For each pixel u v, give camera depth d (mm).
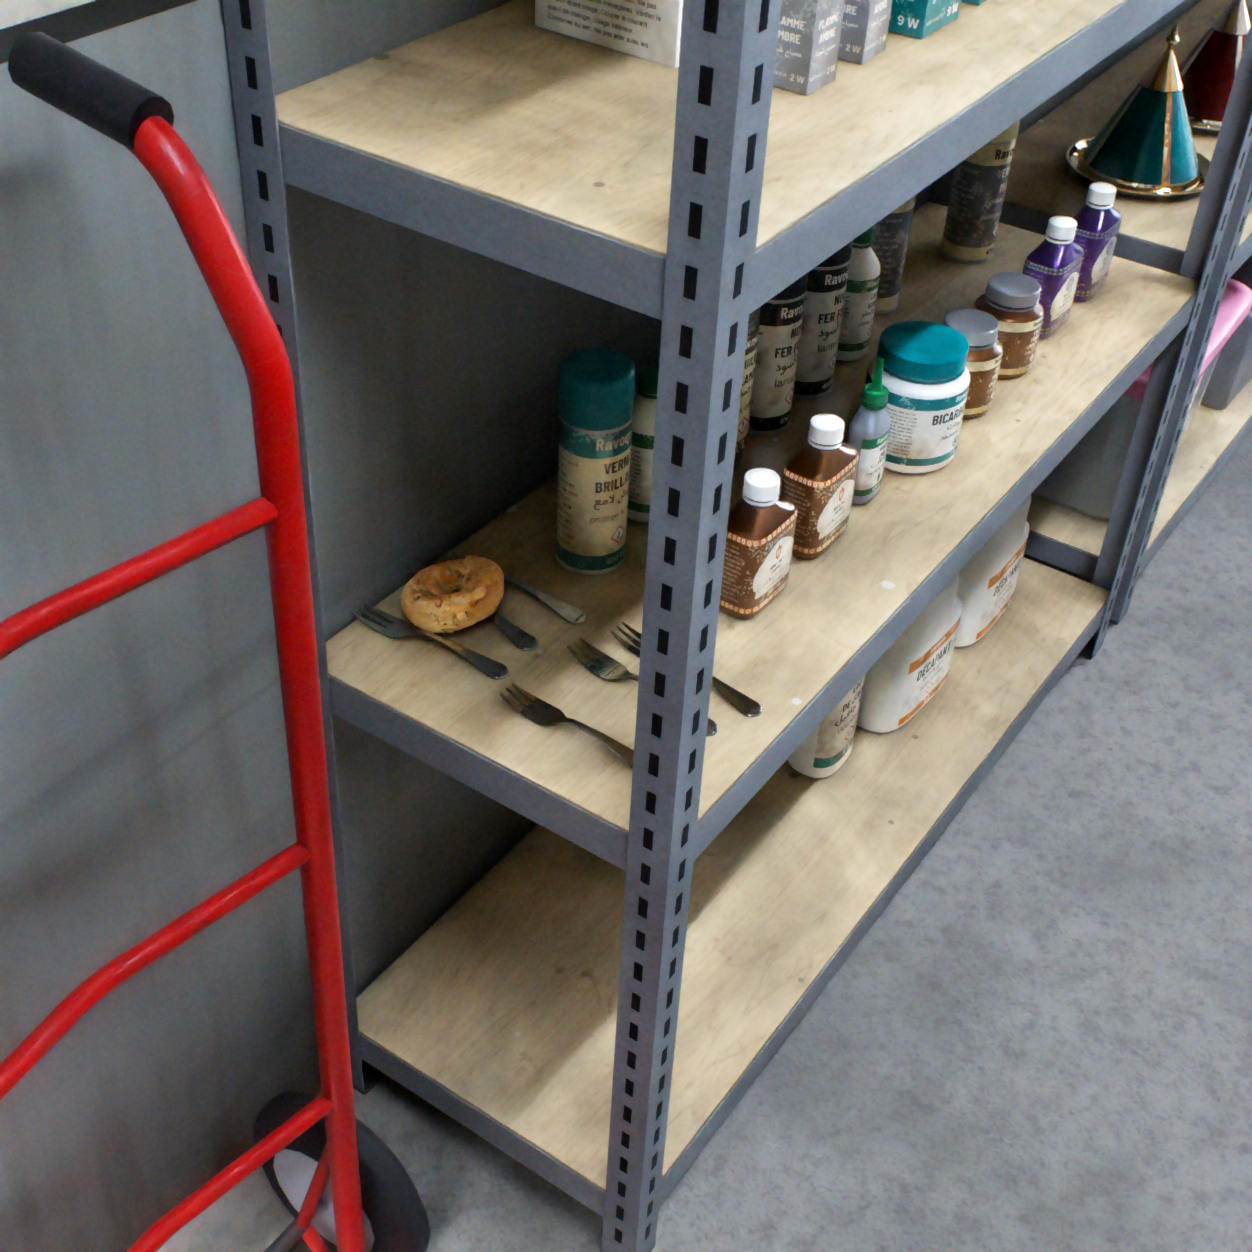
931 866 2017
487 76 1156
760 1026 1693
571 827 1281
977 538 1603
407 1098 1725
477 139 1069
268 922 1519
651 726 1161
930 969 1890
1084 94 2494
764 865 1870
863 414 1554
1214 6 2839
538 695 1363
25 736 1161
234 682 1336
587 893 1825
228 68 1080
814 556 1525
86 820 1250
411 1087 1659
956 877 2004
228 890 1094
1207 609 2451
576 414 1396
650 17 1174
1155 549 2441
